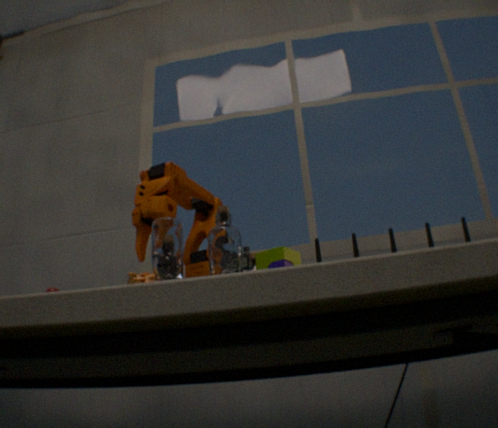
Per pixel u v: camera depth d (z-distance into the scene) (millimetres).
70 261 1549
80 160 1681
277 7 1765
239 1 1816
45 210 1639
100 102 1761
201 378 1174
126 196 1591
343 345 866
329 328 557
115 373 1114
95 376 1180
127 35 1858
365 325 551
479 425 1161
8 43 2000
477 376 1207
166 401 1336
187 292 541
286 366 1150
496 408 1167
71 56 1885
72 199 1630
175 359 890
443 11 1632
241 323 584
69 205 1624
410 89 1543
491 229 1340
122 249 1527
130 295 552
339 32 1671
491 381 1195
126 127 1691
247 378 1155
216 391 1323
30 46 1964
